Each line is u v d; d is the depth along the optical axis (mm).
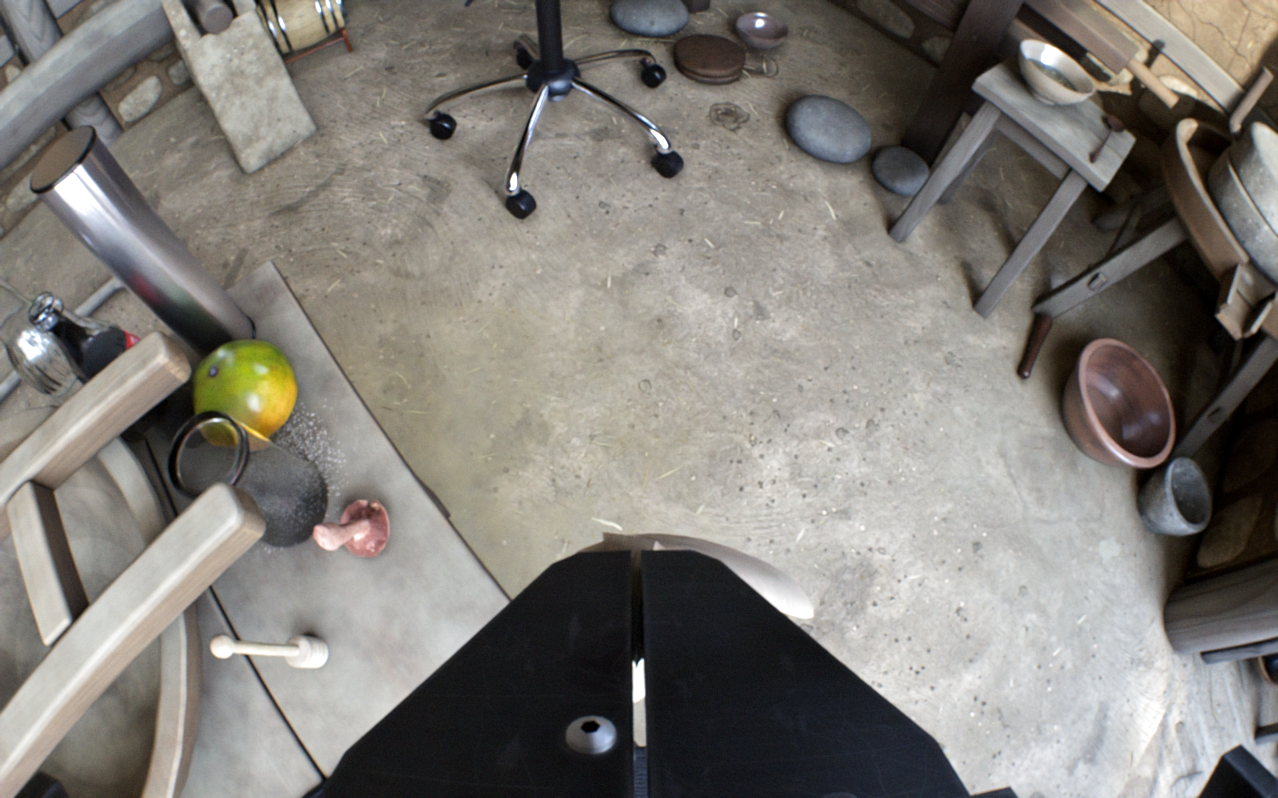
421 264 1185
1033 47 841
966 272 1247
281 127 1273
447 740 62
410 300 1147
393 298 1148
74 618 212
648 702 69
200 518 234
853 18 1690
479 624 352
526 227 1232
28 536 221
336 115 1386
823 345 1143
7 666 276
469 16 1591
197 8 909
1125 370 1068
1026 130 869
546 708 68
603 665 77
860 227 1279
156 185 1289
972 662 901
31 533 221
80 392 256
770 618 88
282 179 1287
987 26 983
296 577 356
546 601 95
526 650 81
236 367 346
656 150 1247
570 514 988
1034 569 970
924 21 1522
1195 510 940
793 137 1340
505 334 1123
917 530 997
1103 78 1182
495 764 58
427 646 345
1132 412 1076
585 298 1163
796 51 1568
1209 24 828
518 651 81
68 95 892
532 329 1129
